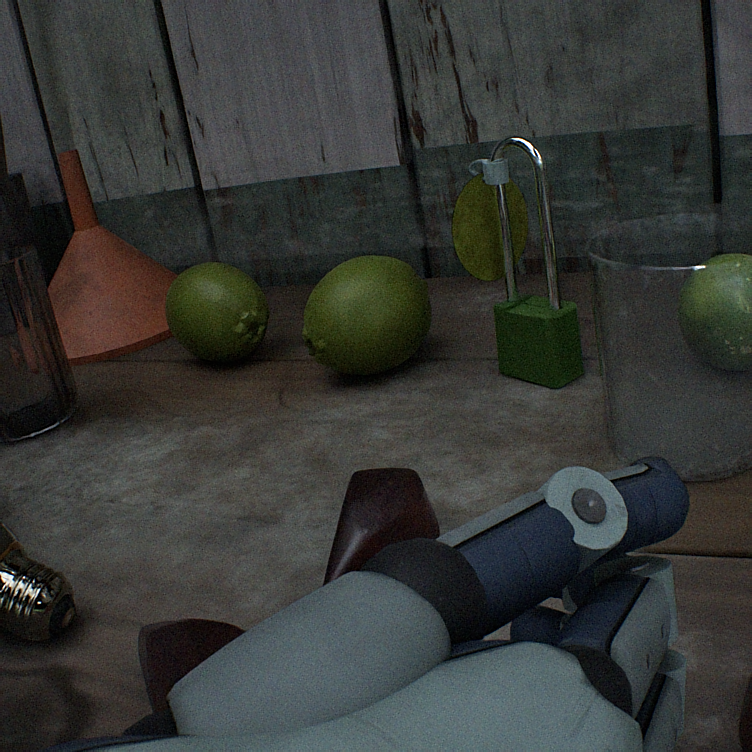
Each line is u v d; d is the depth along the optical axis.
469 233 0.367
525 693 0.081
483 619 0.097
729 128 0.469
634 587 0.115
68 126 0.663
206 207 0.659
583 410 0.343
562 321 0.359
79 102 0.648
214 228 0.649
